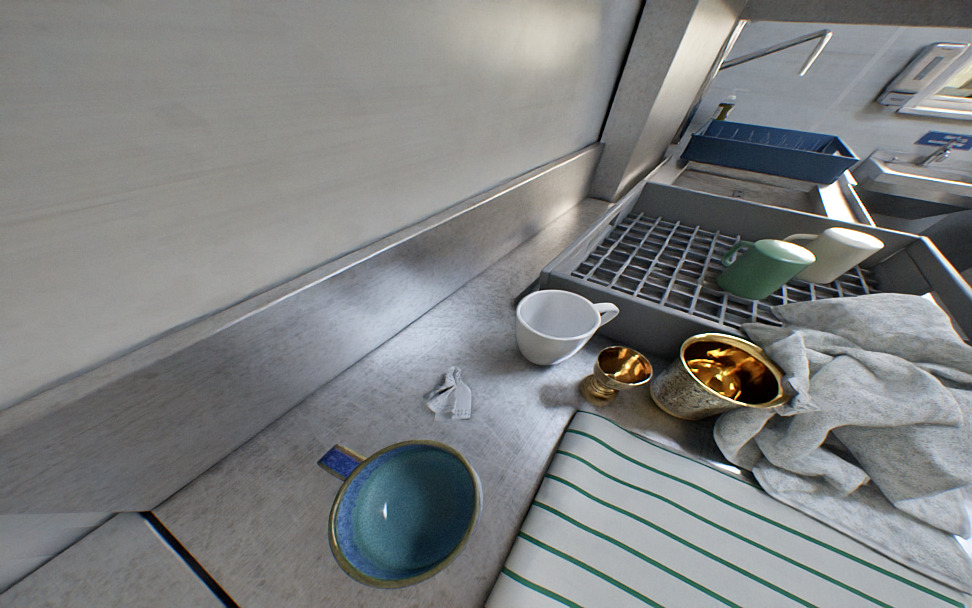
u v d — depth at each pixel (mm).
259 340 237
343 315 298
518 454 291
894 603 220
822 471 260
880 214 1680
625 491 262
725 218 635
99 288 169
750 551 239
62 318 163
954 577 227
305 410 312
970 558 238
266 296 234
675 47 527
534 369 367
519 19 312
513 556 221
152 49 140
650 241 603
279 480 263
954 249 1406
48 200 140
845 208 844
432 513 244
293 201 228
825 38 937
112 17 128
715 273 553
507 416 319
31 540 208
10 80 118
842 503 270
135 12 132
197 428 235
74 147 138
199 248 196
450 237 377
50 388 175
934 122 1362
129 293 180
